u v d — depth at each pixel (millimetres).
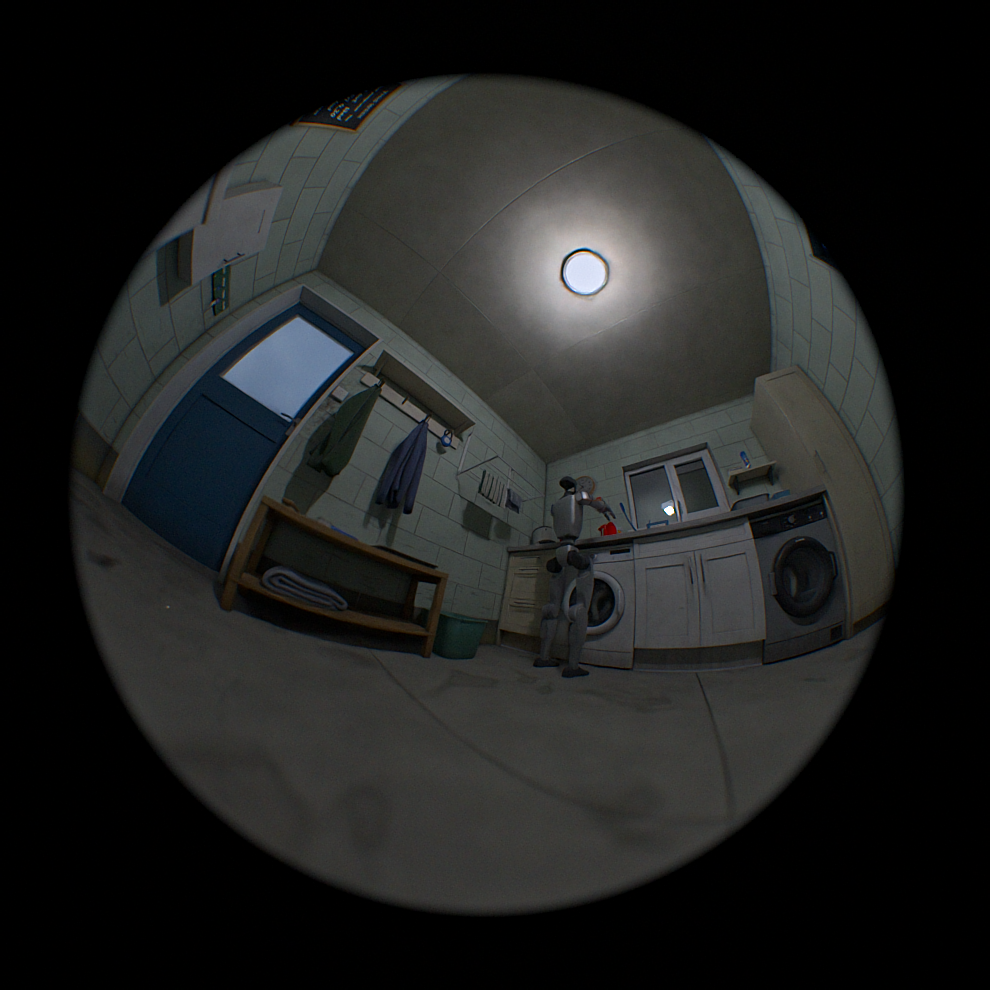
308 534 942
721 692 355
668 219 464
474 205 732
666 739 235
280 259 626
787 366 625
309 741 159
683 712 333
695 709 322
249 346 831
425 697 491
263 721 138
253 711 143
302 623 718
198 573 454
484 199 688
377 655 734
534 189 583
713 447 1463
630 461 2140
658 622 951
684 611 870
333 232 791
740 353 981
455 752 263
